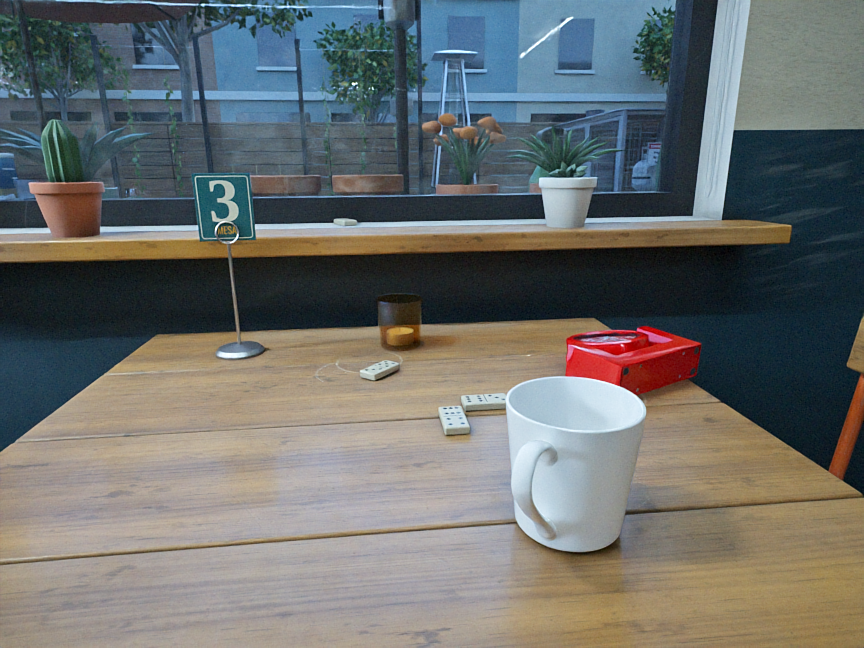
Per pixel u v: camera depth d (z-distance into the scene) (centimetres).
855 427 81.5
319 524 38.5
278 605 31.4
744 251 99.2
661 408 56.7
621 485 33.9
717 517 38.9
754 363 105.5
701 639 28.9
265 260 90.3
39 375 91.1
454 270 94.2
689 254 98.2
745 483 43.1
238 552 35.8
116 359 91.8
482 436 51.0
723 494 41.7
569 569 34.0
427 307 95.4
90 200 79.3
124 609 31.2
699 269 99.2
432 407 57.4
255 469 45.7
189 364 71.0
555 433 32.2
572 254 95.8
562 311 98.4
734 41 92.2
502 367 68.8
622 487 34.0
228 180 69.5
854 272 102.8
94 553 36.0
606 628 29.6
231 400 59.6
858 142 96.2
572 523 34.1
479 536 37.1
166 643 29.0
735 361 105.0
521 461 30.6
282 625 30.0
